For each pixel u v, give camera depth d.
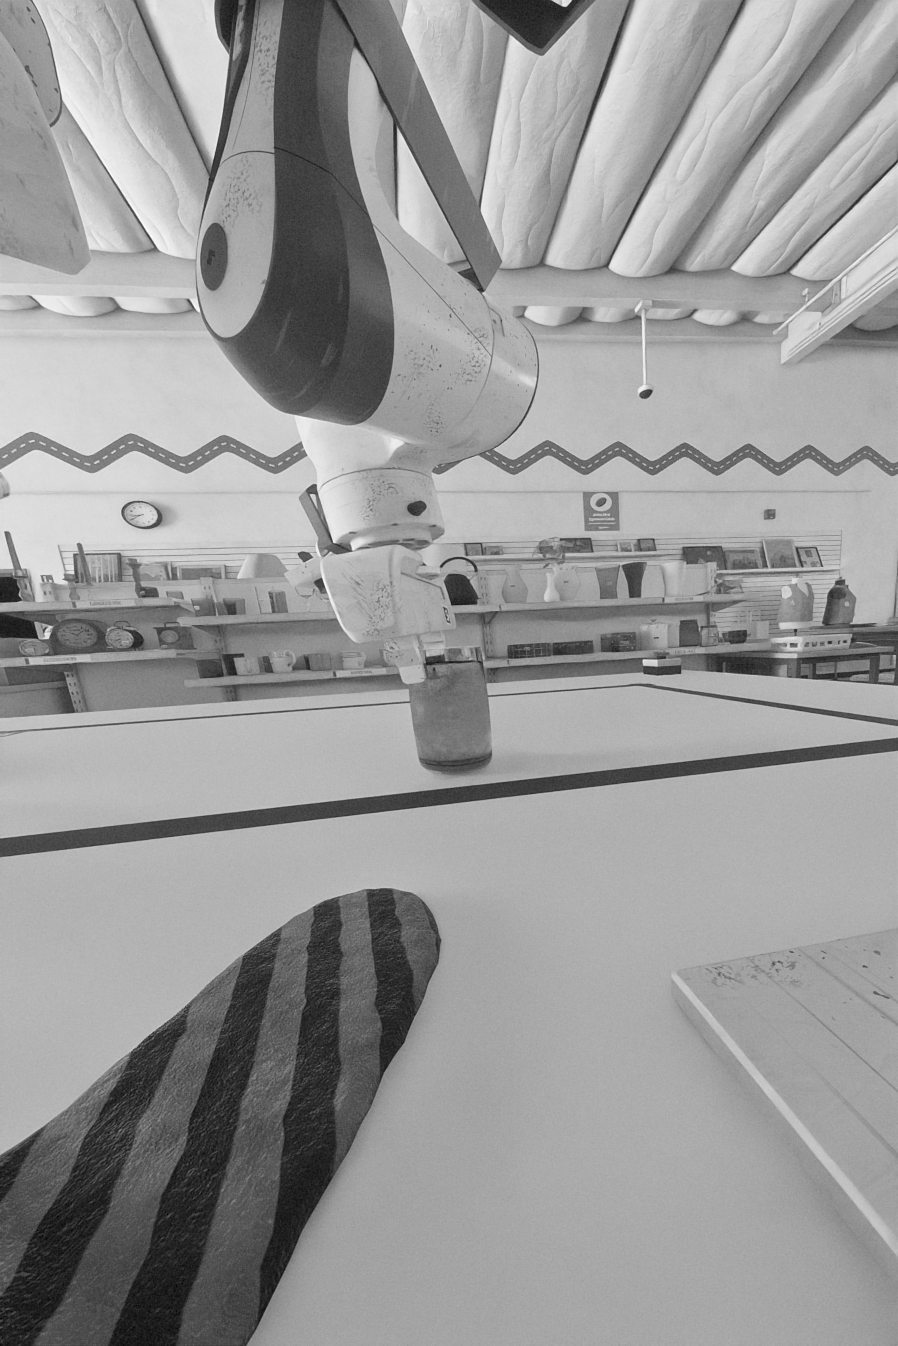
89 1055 0.114
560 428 4.414
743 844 0.206
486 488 4.392
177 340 3.770
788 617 4.794
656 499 4.699
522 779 0.323
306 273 0.151
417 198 2.914
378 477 0.279
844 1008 0.105
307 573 0.327
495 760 0.379
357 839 0.236
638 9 2.125
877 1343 0.061
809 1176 0.080
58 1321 0.065
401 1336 0.064
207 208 0.158
